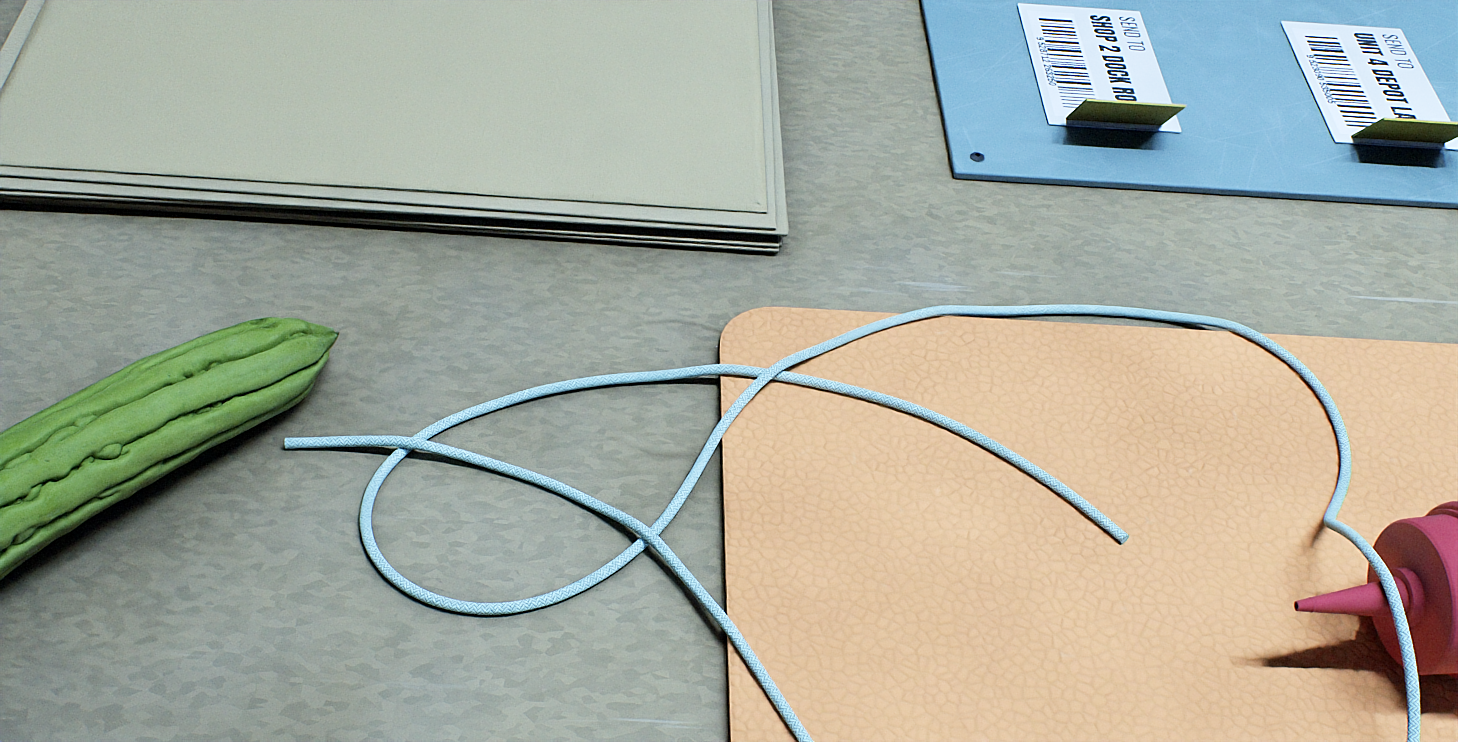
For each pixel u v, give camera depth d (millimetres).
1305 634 531
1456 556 492
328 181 635
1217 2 797
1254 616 534
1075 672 513
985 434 582
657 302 622
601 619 518
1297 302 652
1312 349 627
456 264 628
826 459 567
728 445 568
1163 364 614
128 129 648
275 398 546
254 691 490
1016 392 598
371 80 683
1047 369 607
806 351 596
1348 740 504
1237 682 516
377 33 707
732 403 582
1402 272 671
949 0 778
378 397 577
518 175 648
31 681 486
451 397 580
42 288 601
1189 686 513
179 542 526
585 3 735
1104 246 667
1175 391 605
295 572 521
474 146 658
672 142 670
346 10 717
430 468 556
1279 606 538
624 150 664
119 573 516
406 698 493
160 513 533
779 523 546
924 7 773
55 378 571
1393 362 625
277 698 489
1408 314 653
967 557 542
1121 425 590
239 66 682
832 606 523
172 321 595
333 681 495
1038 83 735
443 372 588
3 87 660
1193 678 515
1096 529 555
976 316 631
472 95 681
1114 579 540
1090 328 625
